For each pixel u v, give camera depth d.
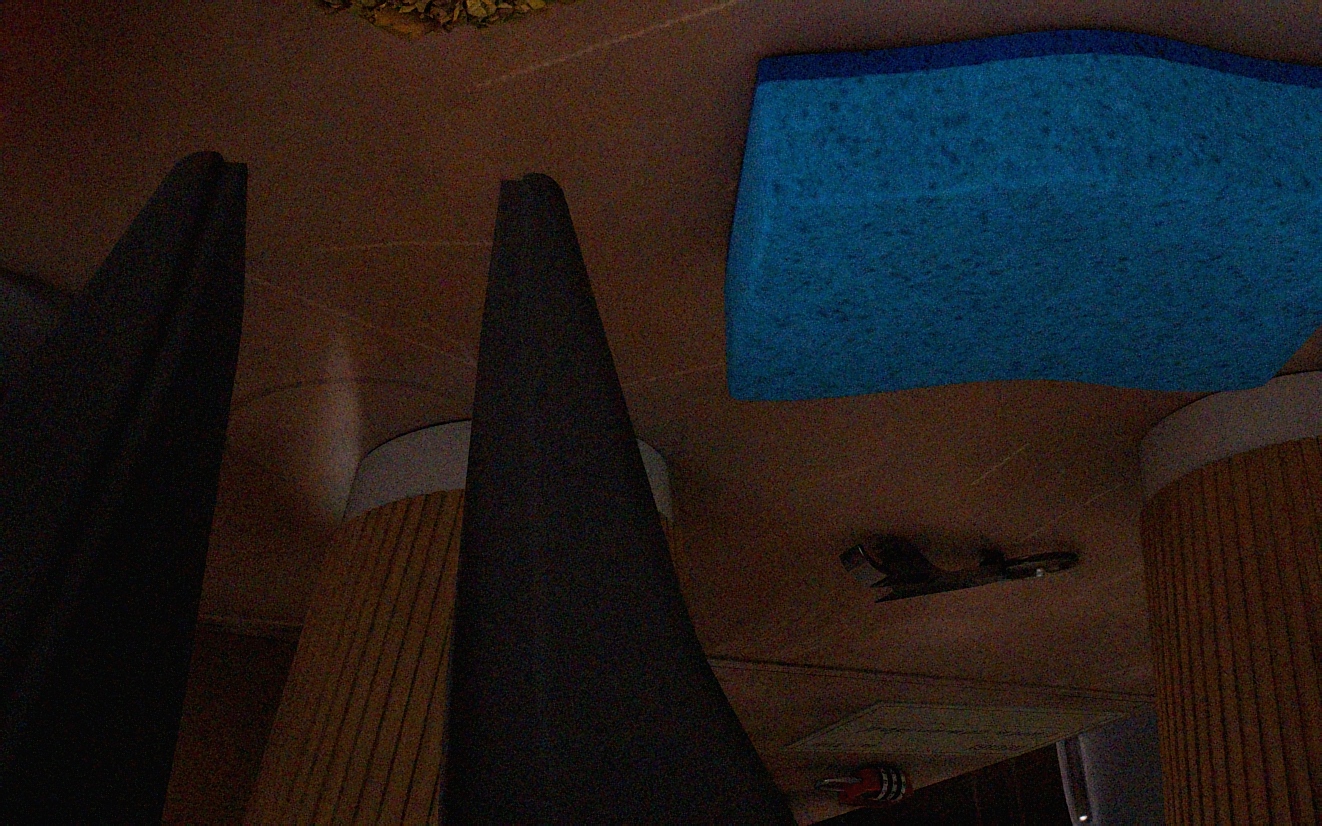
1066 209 0.183
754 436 0.303
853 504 0.343
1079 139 0.181
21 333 0.221
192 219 0.059
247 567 0.338
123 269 0.056
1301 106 0.199
